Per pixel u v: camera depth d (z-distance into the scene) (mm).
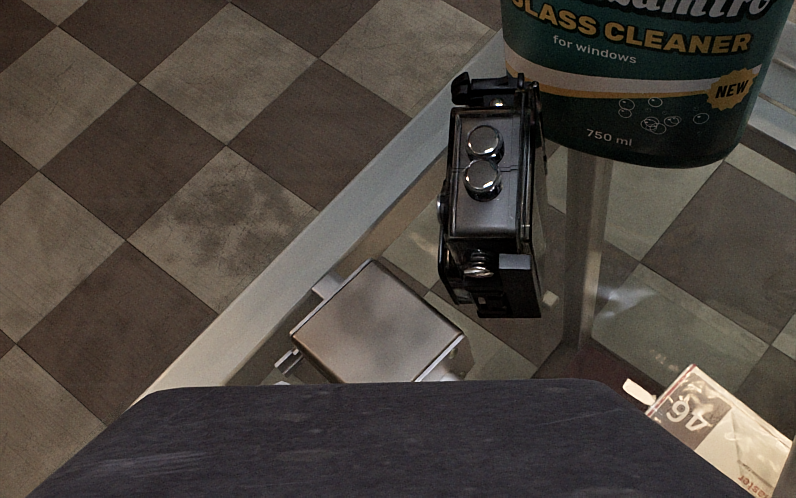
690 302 1316
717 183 1397
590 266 620
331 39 1576
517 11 244
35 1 1668
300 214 1430
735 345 1283
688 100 251
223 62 1573
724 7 214
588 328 761
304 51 1569
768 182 1391
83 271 1416
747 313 1302
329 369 241
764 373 1263
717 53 230
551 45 248
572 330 753
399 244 1394
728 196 1386
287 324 294
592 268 629
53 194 1482
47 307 1394
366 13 1595
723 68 237
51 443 1298
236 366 285
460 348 247
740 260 1339
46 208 1471
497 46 331
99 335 1366
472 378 1292
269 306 318
